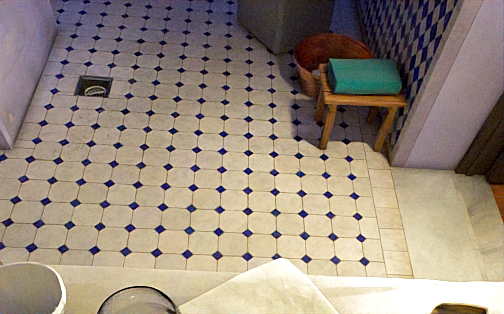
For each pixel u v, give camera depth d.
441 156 1.776
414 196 1.750
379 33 2.019
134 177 1.683
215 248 1.548
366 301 0.539
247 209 1.648
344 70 1.638
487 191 1.789
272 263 0.558
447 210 1.726
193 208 1.630
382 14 1.987
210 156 1.771
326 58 2.125
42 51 1.942
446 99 1.549
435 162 1.804
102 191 1.636
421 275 1.560
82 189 1.633
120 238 1.538
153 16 2.232
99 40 2.097
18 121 1.746
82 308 0.504
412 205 1.725
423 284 0.558
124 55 2.054
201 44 2.146
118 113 1.854
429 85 1.501
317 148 1.843
